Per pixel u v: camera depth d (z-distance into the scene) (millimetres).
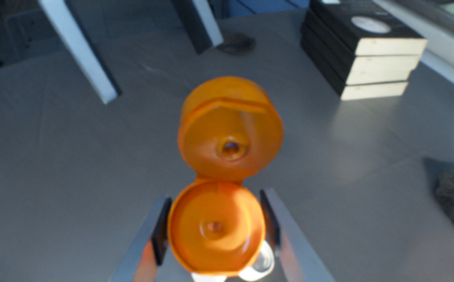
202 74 502
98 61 78
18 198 316
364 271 259
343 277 256
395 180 336
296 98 452
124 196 321
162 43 589
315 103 443
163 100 448
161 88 472
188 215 115
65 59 550
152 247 91
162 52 561
